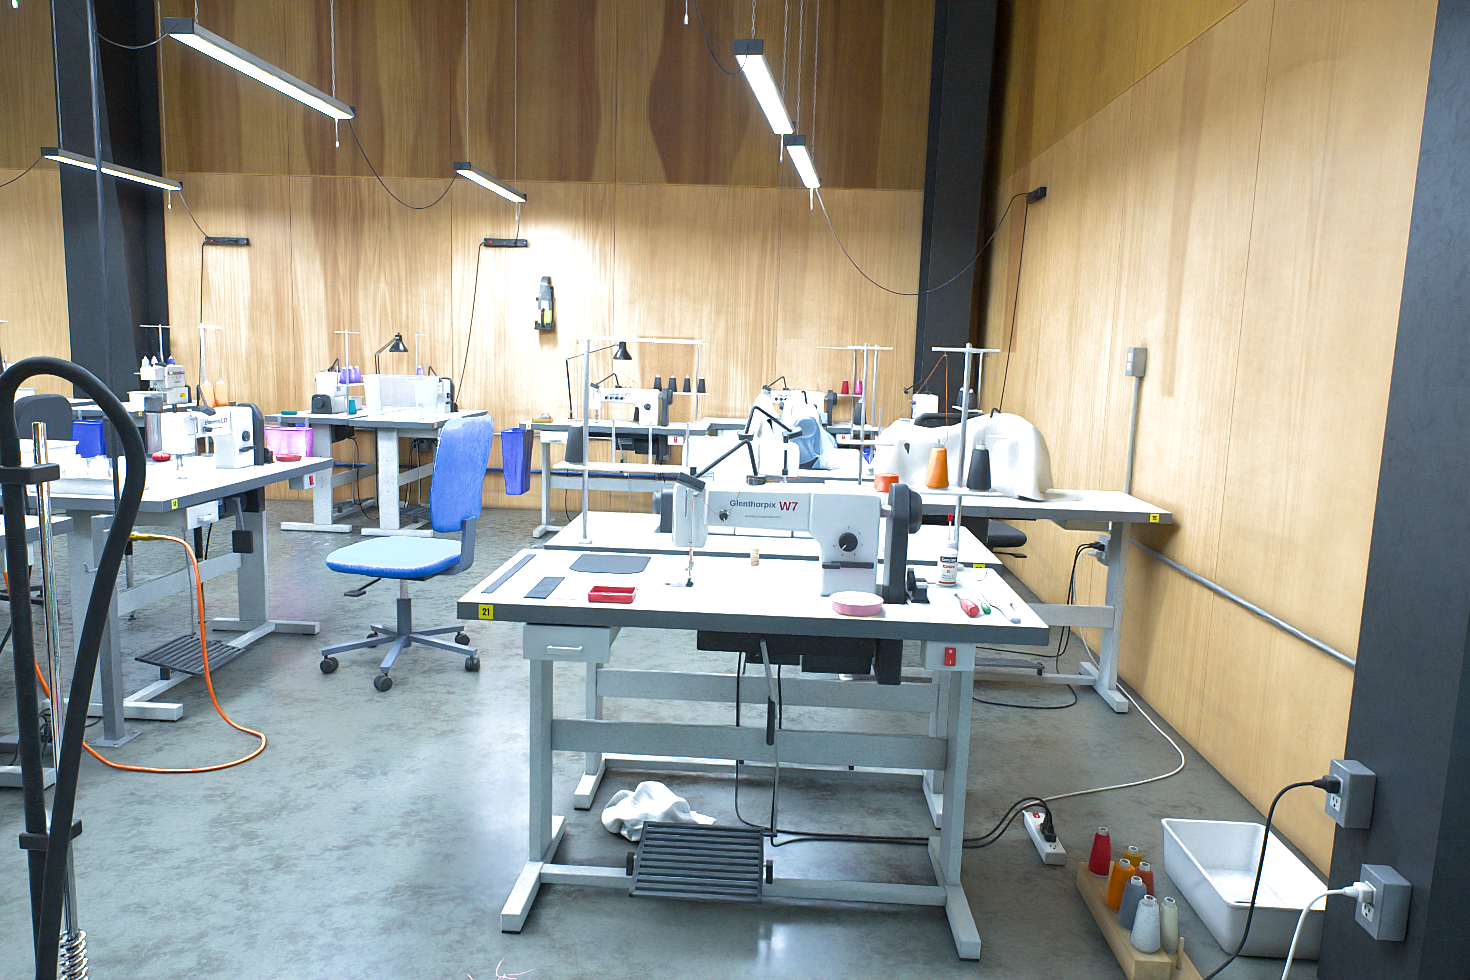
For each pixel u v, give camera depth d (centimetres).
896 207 715.4
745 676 280.7
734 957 212.0
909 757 240.5
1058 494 387.8
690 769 298.2
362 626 443.2
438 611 471.3
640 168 721.0
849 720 349.5
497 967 206.0
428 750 312.8
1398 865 186.1
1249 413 304.0
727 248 725.6
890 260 720.7
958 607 210.8
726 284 729.2
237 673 377.4
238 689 360.7
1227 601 313.7
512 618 203.2
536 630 203.8
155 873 237.4
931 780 284.3
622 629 451.4
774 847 259.1
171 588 376.2
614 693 283.3
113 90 703.6
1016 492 372.9
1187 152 358.6
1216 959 216.7
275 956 207.3
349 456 762.1
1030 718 356.9
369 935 215.6
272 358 754.6
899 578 214.6
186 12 722.6
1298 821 267.4
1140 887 214.3
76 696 65.7
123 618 443.8
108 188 689.4
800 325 730.5
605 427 634.8
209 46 337.0
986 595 216.0
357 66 721.5
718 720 345.6
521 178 726.4
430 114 723.5
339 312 747.1
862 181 714.1
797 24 701.7
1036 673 391.9
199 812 268.0
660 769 298.8
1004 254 648.0
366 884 235.6
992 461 377.0
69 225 738.6
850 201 716.5
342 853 249.2
